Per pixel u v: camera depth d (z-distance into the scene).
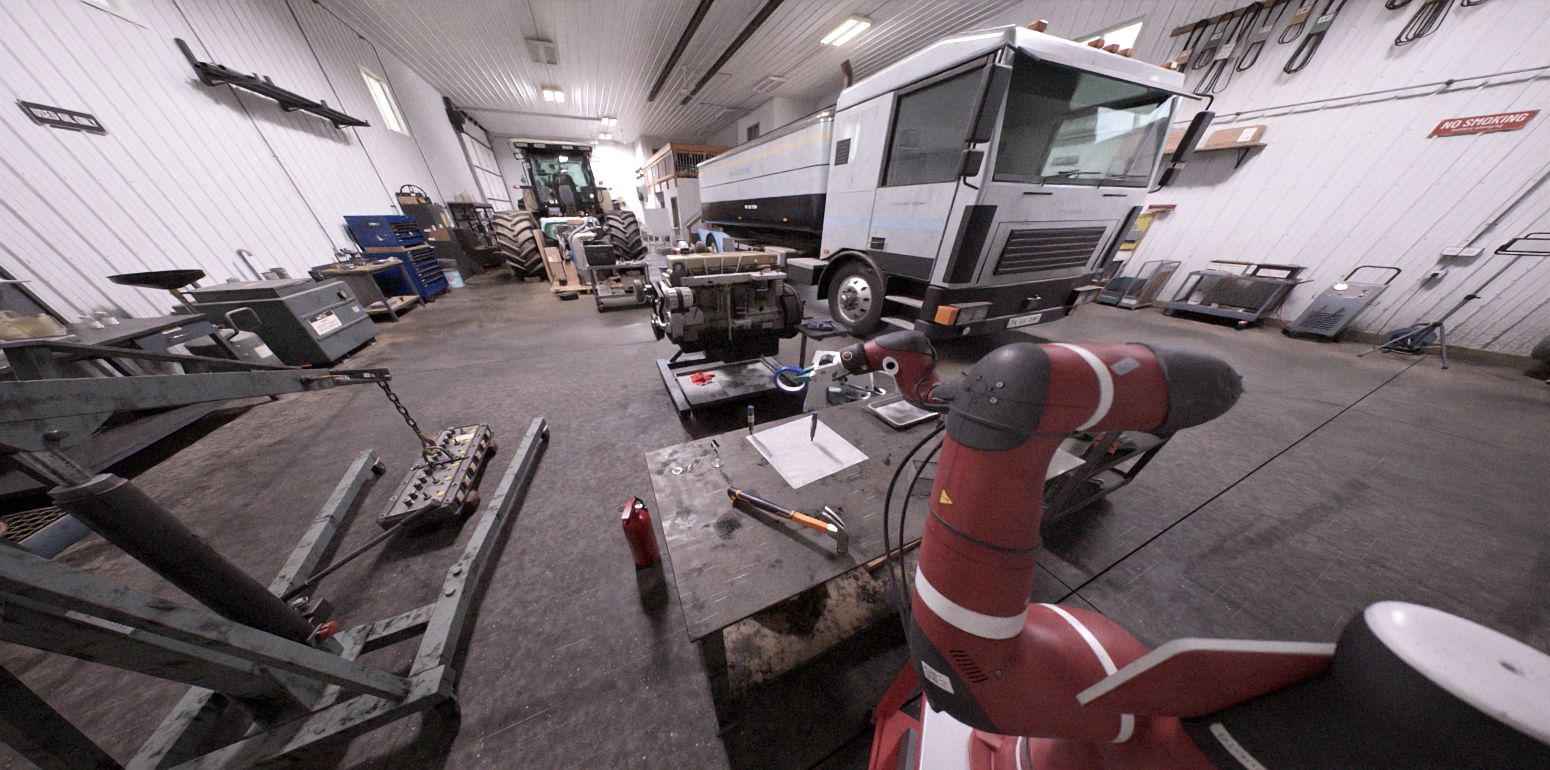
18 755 1.025
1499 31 3.248
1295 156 4.303
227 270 3.464
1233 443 2.379
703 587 0.718
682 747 1.036
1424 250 3.756
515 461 1.961
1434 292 3.758
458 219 9.770
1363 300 3.843
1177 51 4.928
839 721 1.088
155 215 2.995
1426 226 3.720
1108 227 3.334
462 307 5.838
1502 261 3.442
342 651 1.097
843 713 1.106
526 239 7.275
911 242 3.155
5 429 0.615
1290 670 0.240
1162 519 1.796
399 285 5.770
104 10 2.992
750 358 2.694
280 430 2.552
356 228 5.241
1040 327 4.752
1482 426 2.557
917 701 1.132
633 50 8.203
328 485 2.036
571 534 1.722
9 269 2.188
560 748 1.035
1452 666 0.194
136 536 0.749
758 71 9.464
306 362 3.444
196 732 0.961
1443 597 1.431
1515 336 3.464
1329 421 2.626
